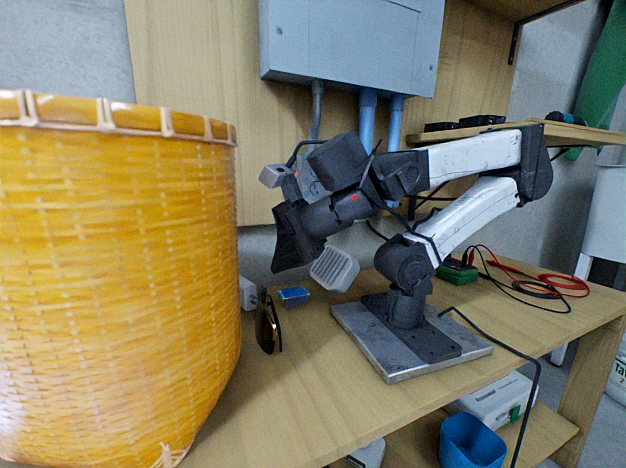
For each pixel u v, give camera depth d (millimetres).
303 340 458
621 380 1004
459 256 911
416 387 366
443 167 399
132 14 441
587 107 1014
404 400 345
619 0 932
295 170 432
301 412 325
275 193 616
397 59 559
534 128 415
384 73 553
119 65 463
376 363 392
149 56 463
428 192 824
